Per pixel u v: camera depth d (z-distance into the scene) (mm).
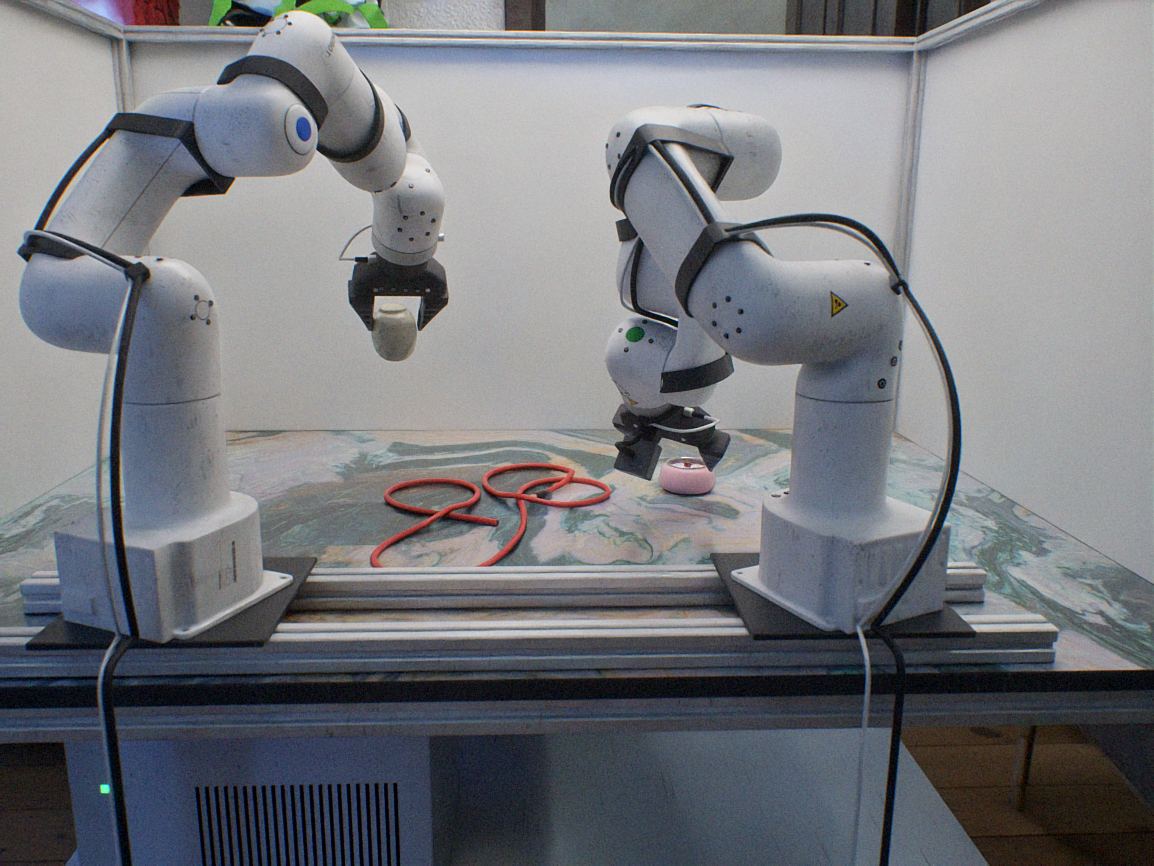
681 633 732
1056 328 1081
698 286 703
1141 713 762
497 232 1481
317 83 830
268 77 792
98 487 627
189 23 1875
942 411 1382
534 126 1447
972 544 1023
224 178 841
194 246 1466
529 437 1503
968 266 1298
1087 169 1020
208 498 742
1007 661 748
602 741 1504
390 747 983
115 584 700
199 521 735
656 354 959
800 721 750
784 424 1573
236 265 1475
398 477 1269
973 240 1283
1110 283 980
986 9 1204
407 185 1004
